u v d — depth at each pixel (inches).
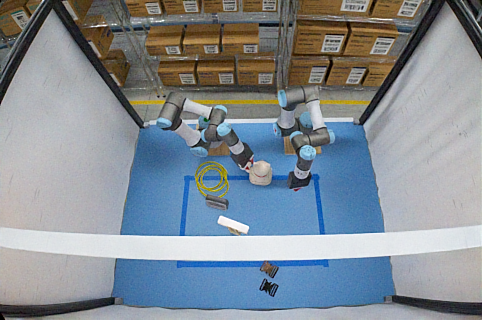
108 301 42.27
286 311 42.01
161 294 45.41
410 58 39.85
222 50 103.62
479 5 67.40
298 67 89.35
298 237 15.33
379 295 44.59
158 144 58.61
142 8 67.89
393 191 47.00
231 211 51.83
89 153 40.93
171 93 44.28
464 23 25.96
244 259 14.87
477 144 27.08
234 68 93.85
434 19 33.00
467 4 67.13
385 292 44.76
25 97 27.43
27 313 23.90
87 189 40.36
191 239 15.37
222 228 50.43
